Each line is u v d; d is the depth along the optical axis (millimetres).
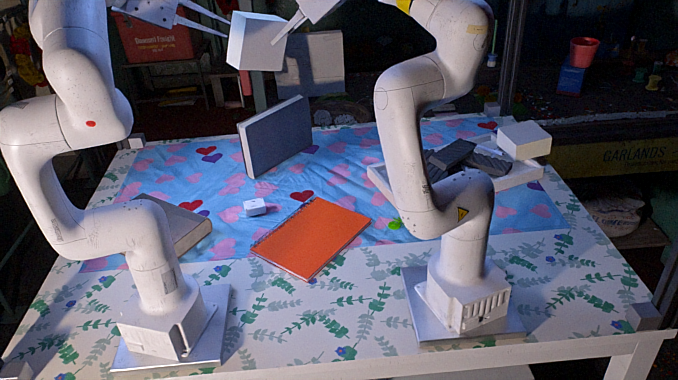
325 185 1384
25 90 2930
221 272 1130
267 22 995
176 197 1383
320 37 2136
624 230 2269
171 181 1451
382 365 934
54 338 1006
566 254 1107
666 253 2293
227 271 1132
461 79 761
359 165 1456
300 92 2307
